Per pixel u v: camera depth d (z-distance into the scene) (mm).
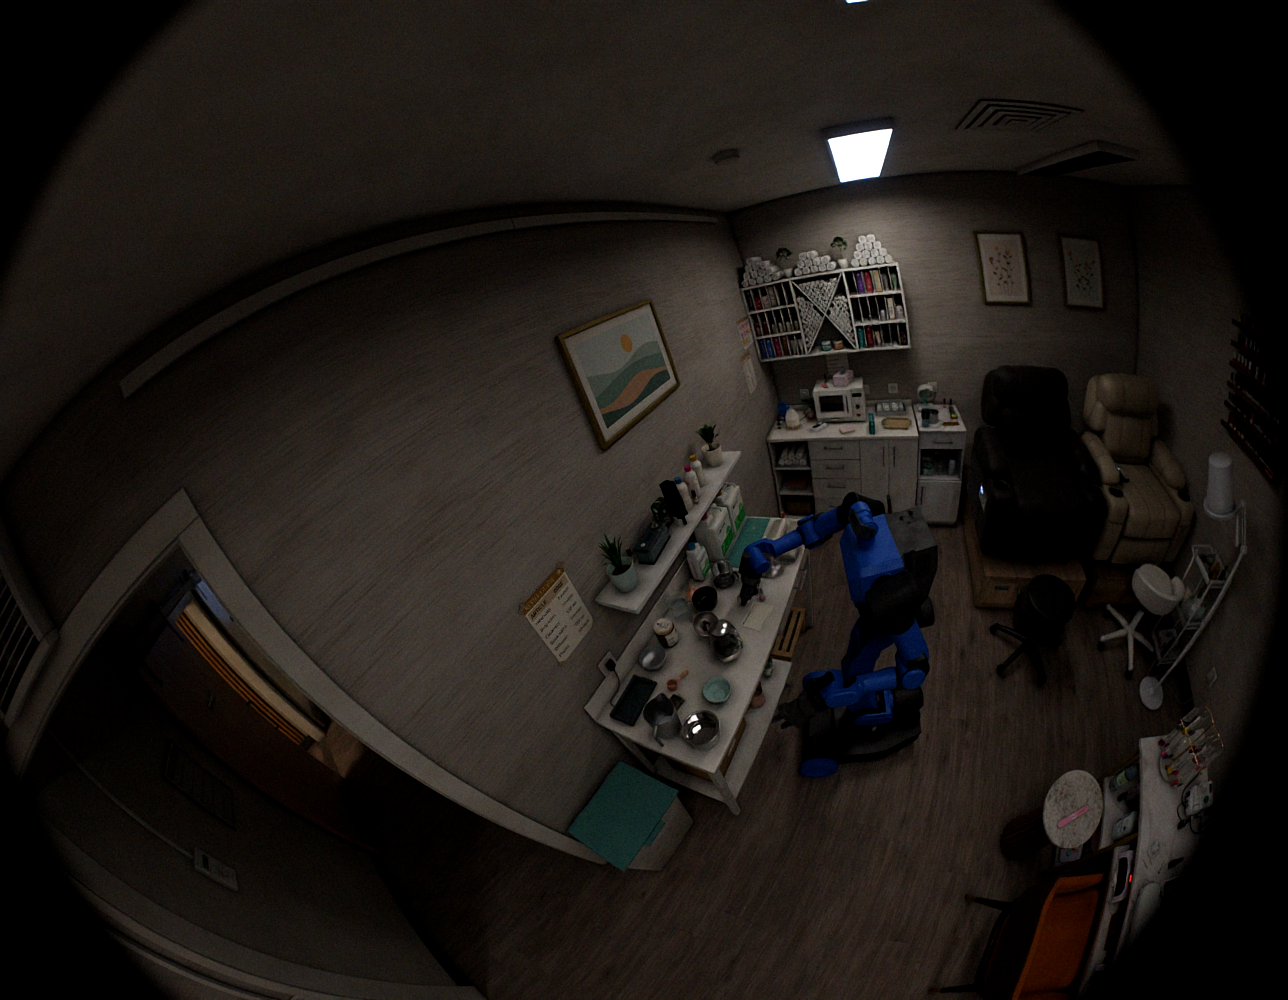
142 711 593
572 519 1288
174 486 392
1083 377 1299
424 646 871
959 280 1692
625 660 1524
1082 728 736
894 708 1370
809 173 1459
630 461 1526
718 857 1337
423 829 1824
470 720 966
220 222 255
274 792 1200
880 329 2192
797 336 2588
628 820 1217
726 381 2266
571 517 1284
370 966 559
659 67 417
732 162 1060
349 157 353
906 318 1926
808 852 1185
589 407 1300
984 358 1872
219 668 2072
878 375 2524
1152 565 632
